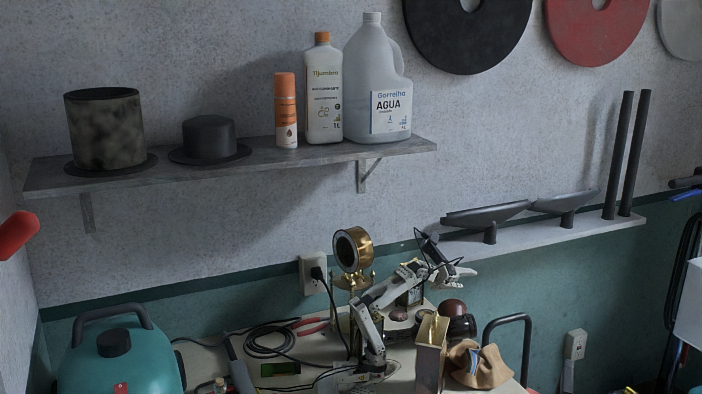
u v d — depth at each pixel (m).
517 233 1.860
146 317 1.231
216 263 1.518
